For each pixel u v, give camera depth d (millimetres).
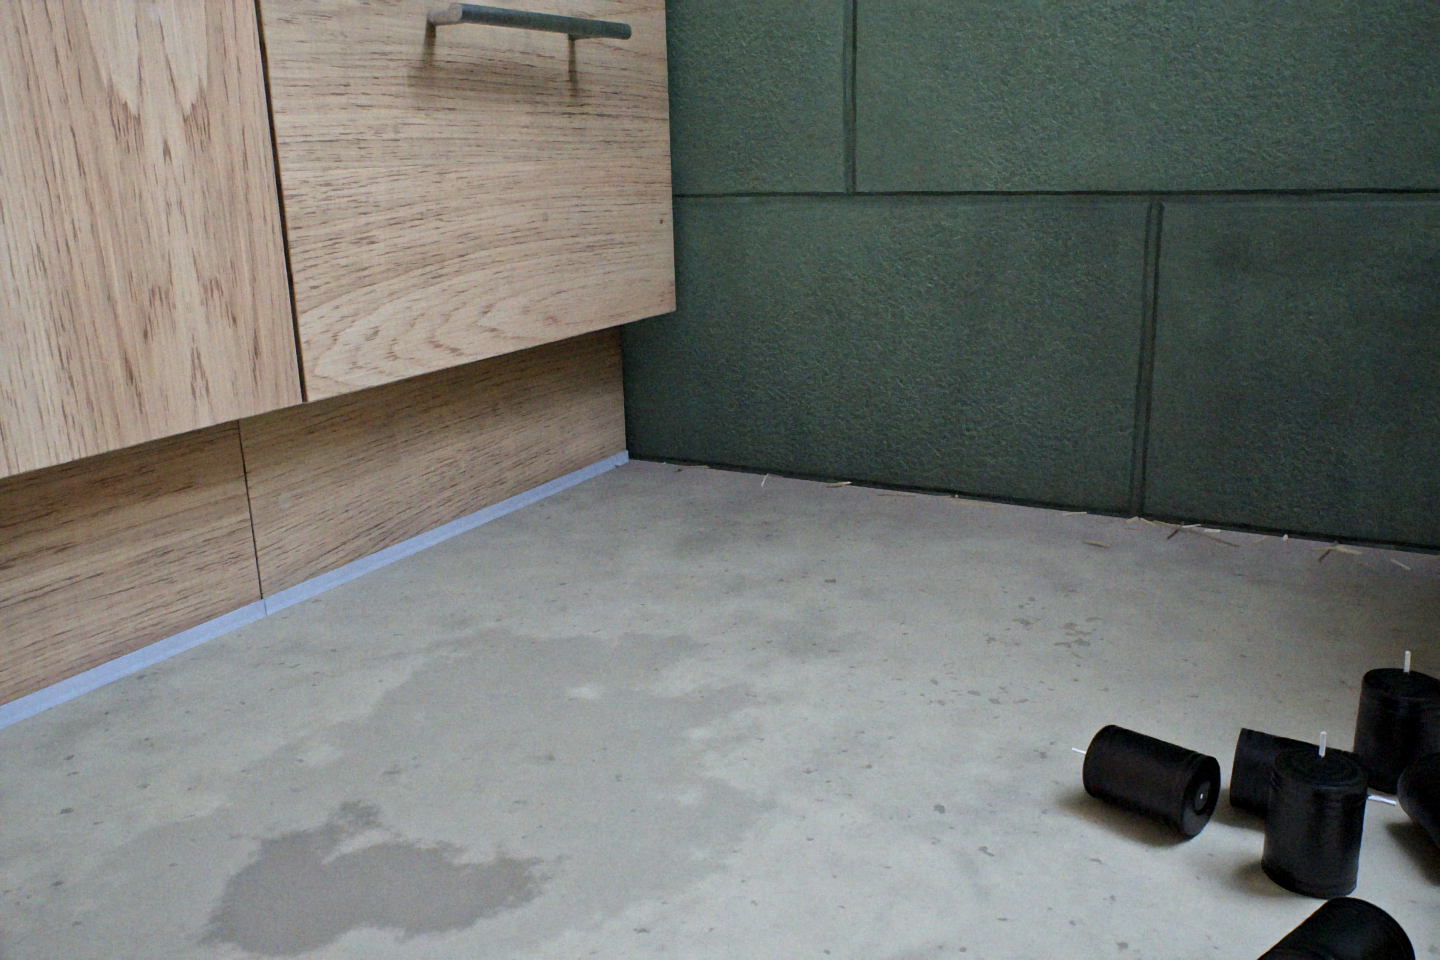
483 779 596
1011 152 946
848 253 1035
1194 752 529
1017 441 1000
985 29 933
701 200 1094
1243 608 780
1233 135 865
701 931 475
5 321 582
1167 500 950
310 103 728
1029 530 947
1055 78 916
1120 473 963
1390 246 833
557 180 945
